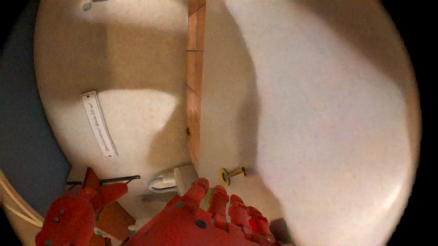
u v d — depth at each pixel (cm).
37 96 18.3
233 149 18.4
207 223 5.3
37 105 18.7
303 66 7.0
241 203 10.9
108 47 25.5
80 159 37.5
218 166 24.5
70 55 20.9
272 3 7.0
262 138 12.6
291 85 8.4
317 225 6.0
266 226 7.6
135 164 48.5
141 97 36.7
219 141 22.5
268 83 10.6
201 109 28.7
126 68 30.7
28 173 11.2
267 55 9.9
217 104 21.1
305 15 5.1
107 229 34.3
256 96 12.5
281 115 9.9
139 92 35.7
